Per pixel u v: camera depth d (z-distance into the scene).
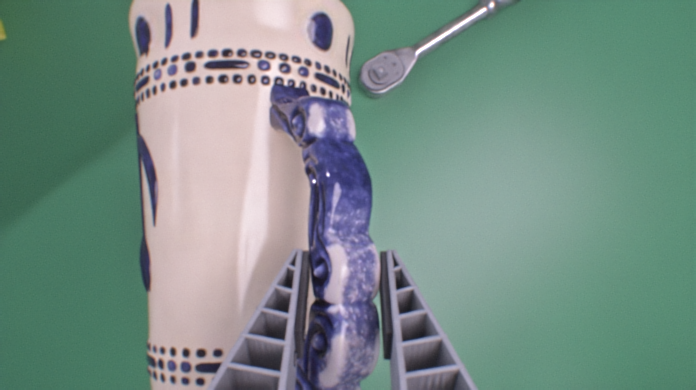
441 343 0.130
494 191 0.529
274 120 0.187
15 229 0.504
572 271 0.523
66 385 0.489
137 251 0.507
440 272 0.517
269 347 0.129
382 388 0.502
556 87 0.546
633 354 0.516
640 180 0.538
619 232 0.530
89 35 0.530
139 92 0.209
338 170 0.154
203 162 0.188
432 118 0.536
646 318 0.521
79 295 0.499
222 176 0.187
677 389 0.514
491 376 0.507
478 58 0.546
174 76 0.193
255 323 0.135
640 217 0.533
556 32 0.553
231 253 0.185
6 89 0.520
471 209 0.526
